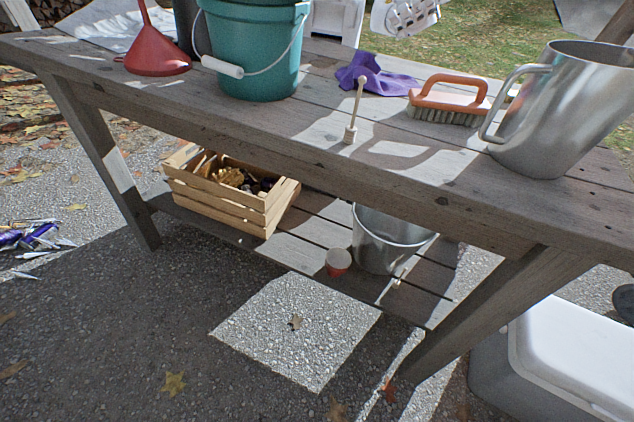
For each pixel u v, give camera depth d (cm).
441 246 107.1
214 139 62.4
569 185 45.0
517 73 38.1
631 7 128.2
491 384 85.6
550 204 41.2
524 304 52.3
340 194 57.0
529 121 41.8
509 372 78.3
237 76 49.8
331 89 63.9
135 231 113.5
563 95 37.6
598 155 52.6
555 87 38.0
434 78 52.8
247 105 54.8
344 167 46.6
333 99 60.2
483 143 52.5
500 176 45.2
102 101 70.9
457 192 41.3
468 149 51.0
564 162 42.8
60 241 119.2
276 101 57.1
